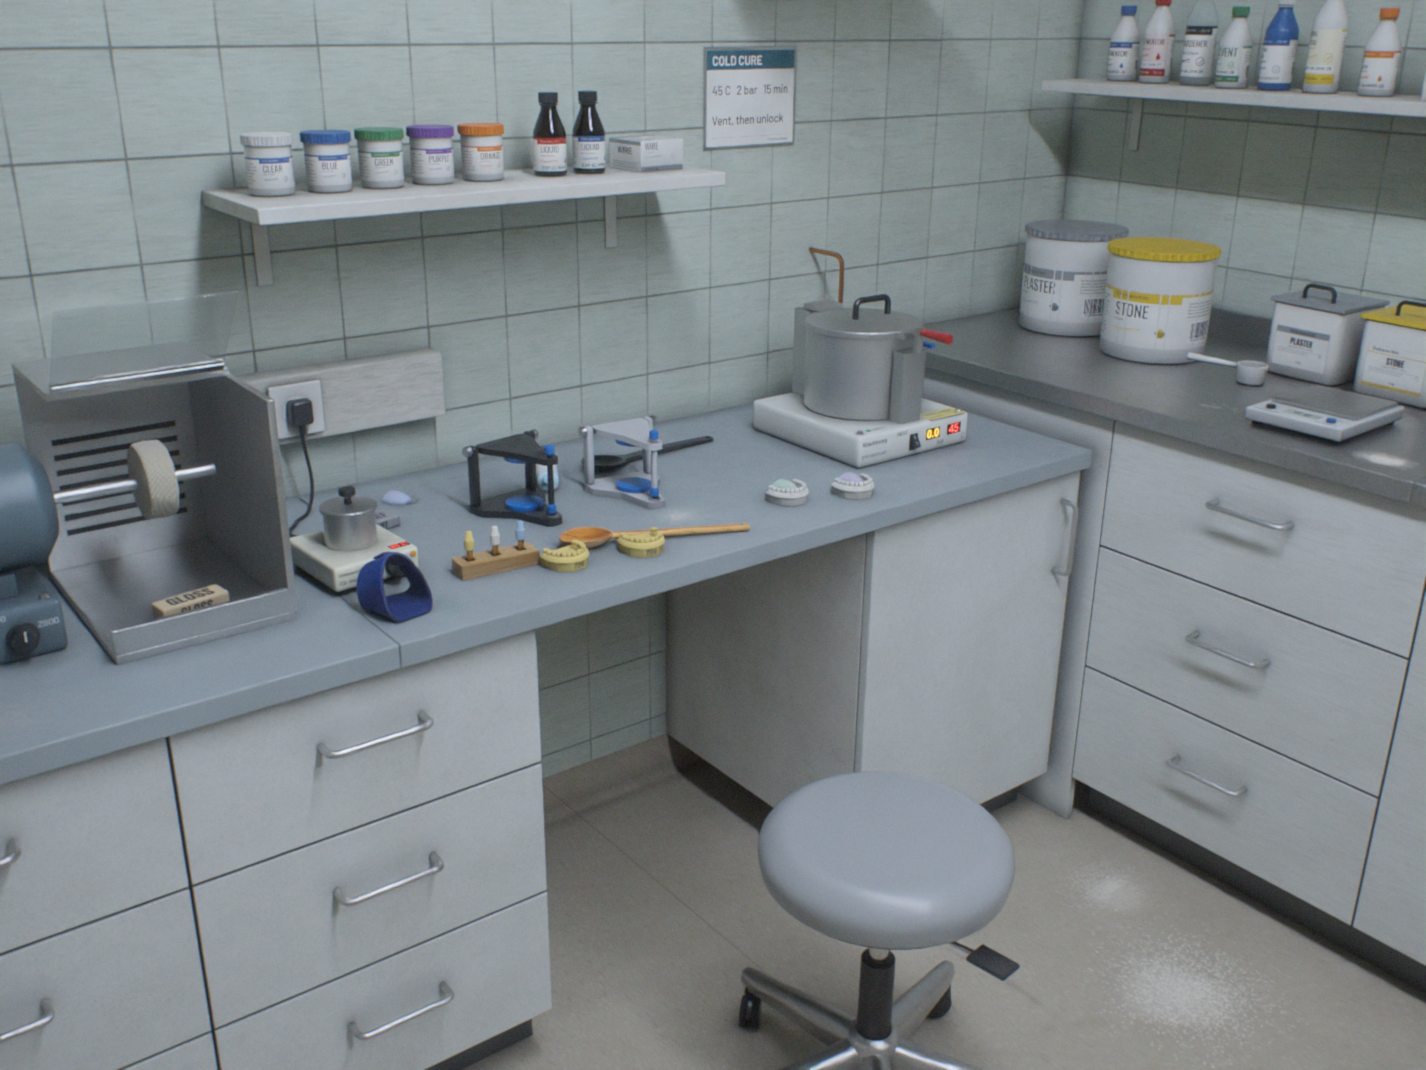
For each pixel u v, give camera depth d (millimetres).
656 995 2294
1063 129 3125
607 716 2802
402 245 2226
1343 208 2673
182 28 1928
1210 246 2725
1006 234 3112
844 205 2786
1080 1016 2256
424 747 1821
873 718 2386
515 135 2291
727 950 2404
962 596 2438
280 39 2014
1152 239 2800
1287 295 2626
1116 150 3058
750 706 2641
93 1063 1660
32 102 1841
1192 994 2308
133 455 1771
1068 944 2429
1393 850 2230
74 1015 1626
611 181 2159
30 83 1833
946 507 2306
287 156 1941
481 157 2116
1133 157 3026
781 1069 1975
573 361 2495
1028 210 3134
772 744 2609
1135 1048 2188
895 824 1880
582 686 2737
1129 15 2833
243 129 2019
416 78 2158
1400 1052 2185
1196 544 2408
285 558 1759
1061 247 2877
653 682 2853
